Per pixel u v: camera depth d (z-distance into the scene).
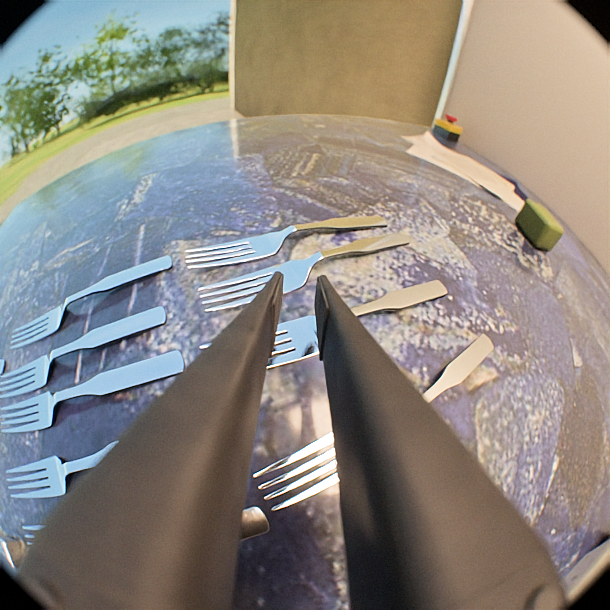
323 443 0.106
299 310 0.153
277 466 0.095
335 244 0.192
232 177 0.252
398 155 0.355
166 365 0.120
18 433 0.071
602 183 0.228
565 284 0.213
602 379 0.128
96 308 0.139
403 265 0.186
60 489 0.063
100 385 0.101
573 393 0.122
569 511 0.061
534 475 0.088
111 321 0.135
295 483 0.091
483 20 0.226
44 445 0.076
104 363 0.118
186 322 0.141
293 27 1.176
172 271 0.164
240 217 0.205
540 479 0.086
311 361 0.134
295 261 0.170
